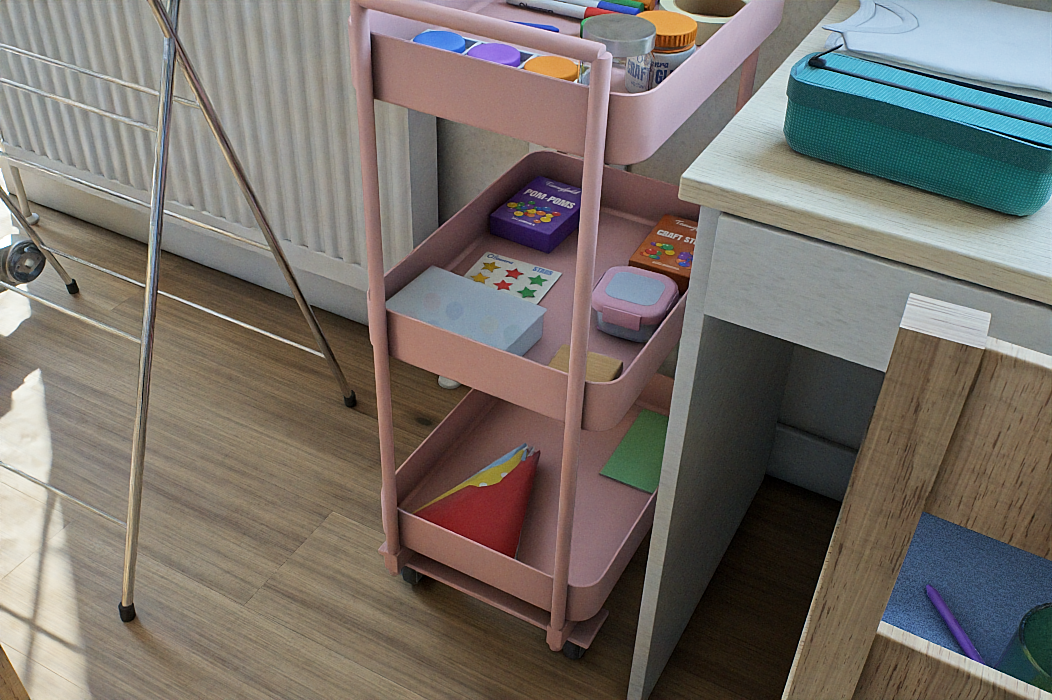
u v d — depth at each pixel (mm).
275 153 1636
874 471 483
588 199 902
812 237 828
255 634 1366
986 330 428
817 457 1554
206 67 1604
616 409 1064
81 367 1769
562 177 1418
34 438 1635
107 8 1646
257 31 1518
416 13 886
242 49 1551
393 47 936
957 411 443
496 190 1346
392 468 1243
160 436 1646
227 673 1320
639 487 1424
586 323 982
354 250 1667
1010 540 479
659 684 1326
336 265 1697
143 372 1255
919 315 435
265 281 1948
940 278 788
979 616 822
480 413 1529
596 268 1303
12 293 1925
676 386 986
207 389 1736
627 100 857
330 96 1516
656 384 1530
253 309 1909
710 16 1160
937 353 429
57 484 1561
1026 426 437
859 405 1490
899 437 465
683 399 990
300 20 1476
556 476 1441
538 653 1356
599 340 1191
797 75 866
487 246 1335
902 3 1085
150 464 1599
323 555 1471
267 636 1364
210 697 1293
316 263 1717
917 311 437
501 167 1570
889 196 830
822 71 851
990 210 818
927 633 808
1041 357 429
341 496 1559
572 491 1113
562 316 1224
